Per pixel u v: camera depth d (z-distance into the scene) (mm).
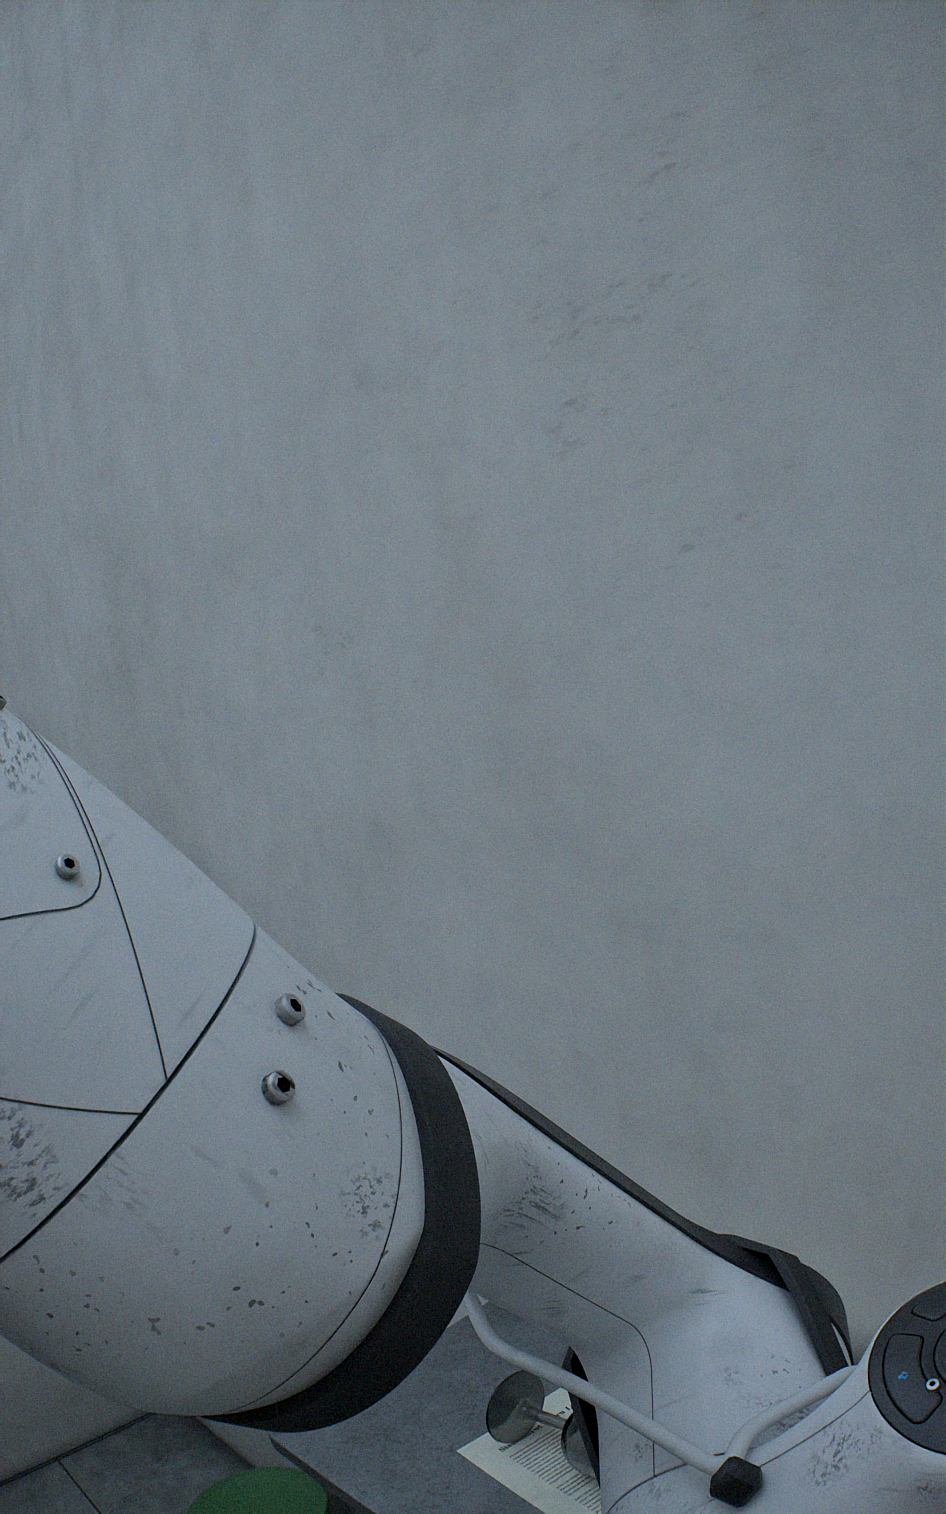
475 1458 736
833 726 640
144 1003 179
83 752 1548
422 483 856
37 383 1405
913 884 623
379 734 982
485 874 920
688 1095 807
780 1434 282
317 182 855
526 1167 289
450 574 859
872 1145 687
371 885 1053
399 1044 239
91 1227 166
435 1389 845
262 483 1025
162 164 1036
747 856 714
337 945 1130
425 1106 225
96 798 203
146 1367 176
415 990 1043
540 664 811
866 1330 722
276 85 861
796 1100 729
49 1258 166
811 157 535
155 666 1292
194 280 1036
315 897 1138
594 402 708
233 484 1065
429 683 912
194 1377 178
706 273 614
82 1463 2149
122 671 1372
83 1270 167
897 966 644
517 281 726
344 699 1009
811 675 643
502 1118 287
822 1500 237
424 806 959
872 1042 671
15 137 1336
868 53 482
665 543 698
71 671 1513
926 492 554
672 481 680
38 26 1222
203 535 1133
